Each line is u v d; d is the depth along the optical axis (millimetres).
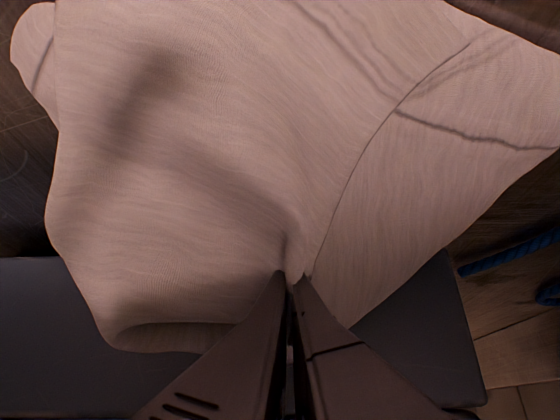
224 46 76
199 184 89
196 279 87
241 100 76
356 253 119
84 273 86
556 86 102
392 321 188
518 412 521
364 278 121
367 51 95
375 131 107
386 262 124
